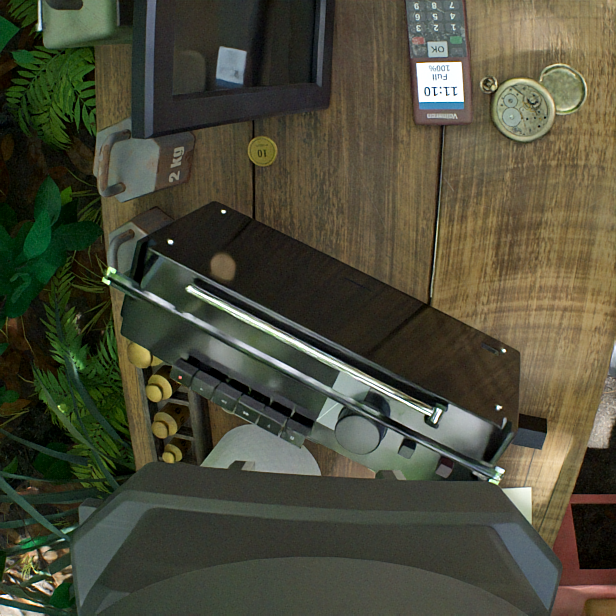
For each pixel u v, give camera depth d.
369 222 0.504
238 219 0.518
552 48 0.401
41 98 1.279
